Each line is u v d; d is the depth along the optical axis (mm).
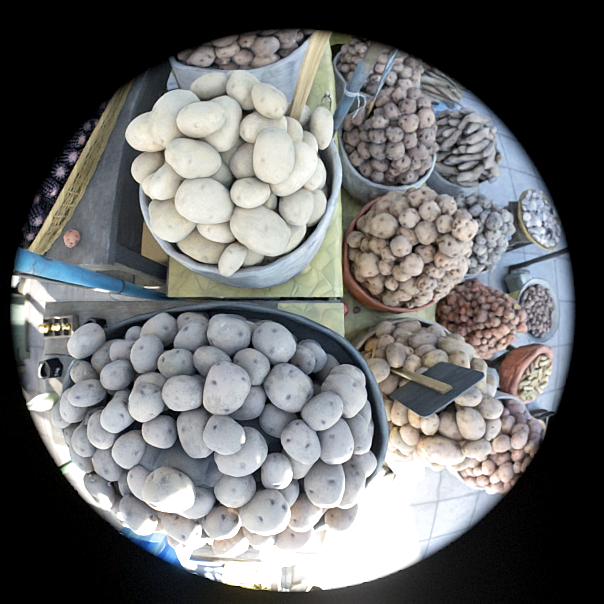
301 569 1560
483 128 1061
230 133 383
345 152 1083
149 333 450
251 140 405
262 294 828
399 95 823
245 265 537
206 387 350
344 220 1296
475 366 789
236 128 389
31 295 1761
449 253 745
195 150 350
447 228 738
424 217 776
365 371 489
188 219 409
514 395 1348
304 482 393
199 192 380
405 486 1268
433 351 810
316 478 376
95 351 456
